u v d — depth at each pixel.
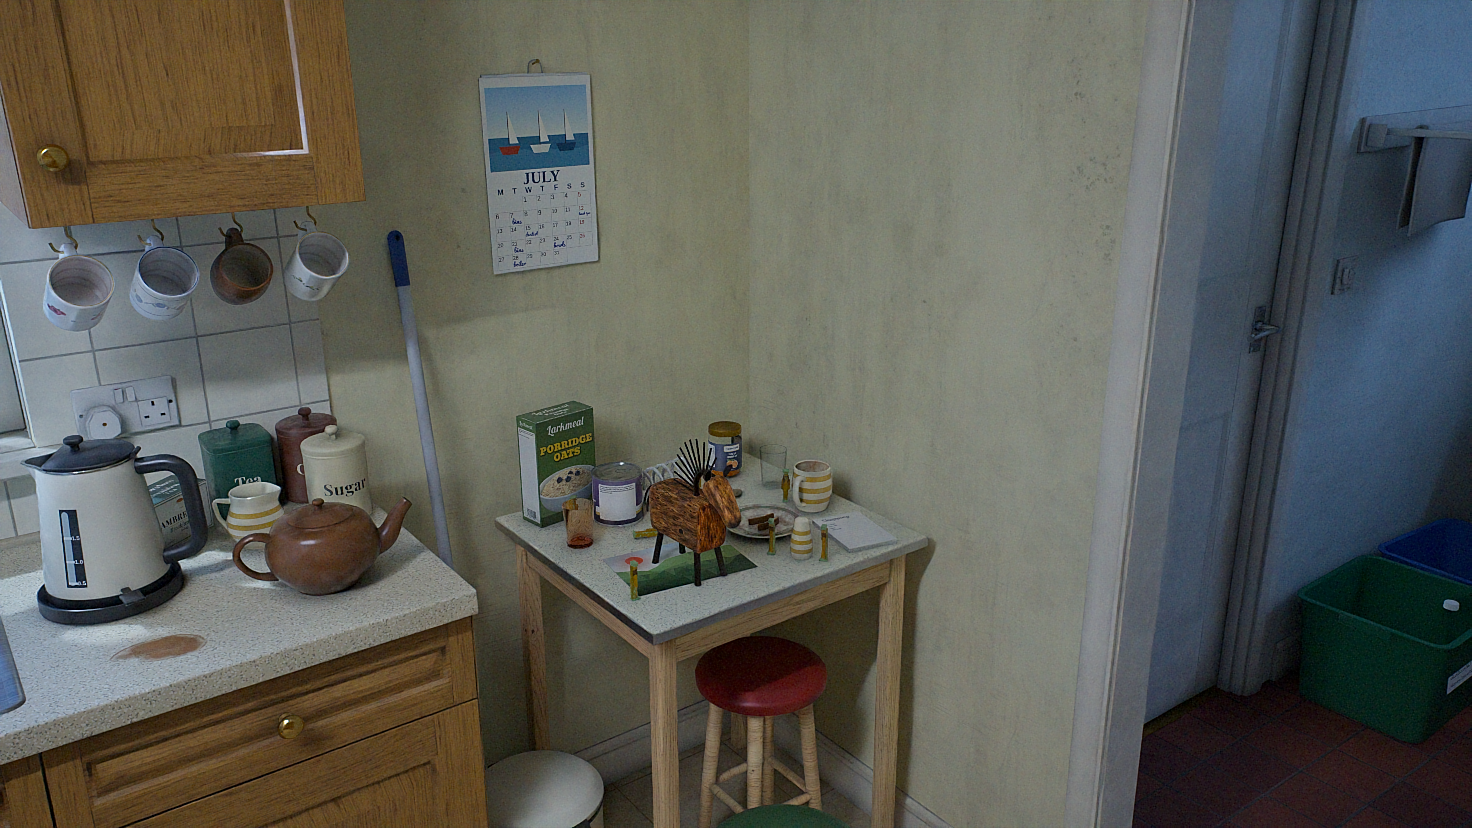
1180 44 1.657
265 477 1.939
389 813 1.719
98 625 1.600
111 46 1.490
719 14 2.383
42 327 1.799
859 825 2.576
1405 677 2.827
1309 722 2.955
